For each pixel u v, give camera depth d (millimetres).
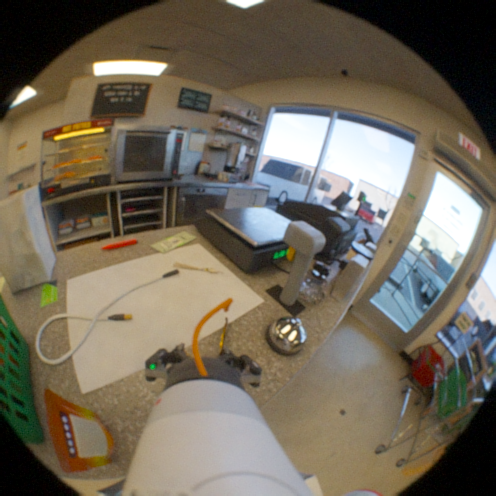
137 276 365
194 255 489
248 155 2217
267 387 230
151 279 370
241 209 606
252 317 351
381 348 1348
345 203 783
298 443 621
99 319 240
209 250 532
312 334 340
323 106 1269
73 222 1125
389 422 611
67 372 141
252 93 1856
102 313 258
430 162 648
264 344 301
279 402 877
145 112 1126
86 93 514
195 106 1361
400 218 1123
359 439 565
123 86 735
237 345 288
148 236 524
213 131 1778
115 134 1099
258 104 1883
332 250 625
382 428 585
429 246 965
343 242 719
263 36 487
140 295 324
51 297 226
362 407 807
